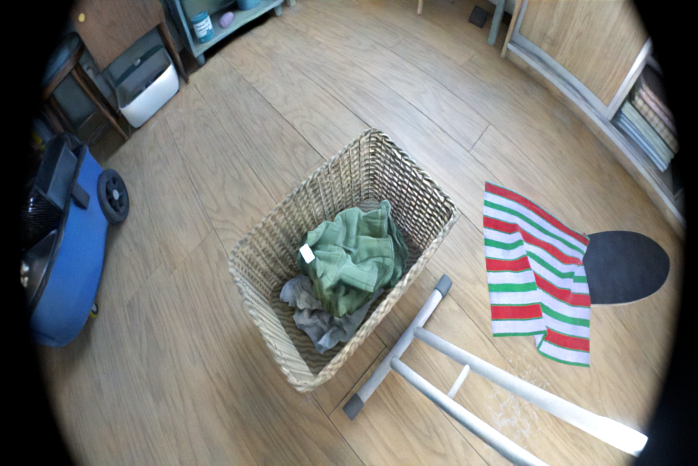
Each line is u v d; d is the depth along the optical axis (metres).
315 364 0.572
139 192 0.800
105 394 0.510
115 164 0.880
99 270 0.576
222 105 0.963
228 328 0.609
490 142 0.845
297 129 0.876
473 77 1.006
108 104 0.920
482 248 0.682
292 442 0.504
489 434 0.309
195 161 0.842
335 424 0.522
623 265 0.619
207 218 0.742
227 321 0.616
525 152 0.830
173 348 0.581
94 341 0.570
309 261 0.514
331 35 1.148
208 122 0.925
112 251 0.702
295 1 1.371
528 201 0.741
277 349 0.415
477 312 0.612
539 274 0.627
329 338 0.539
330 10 1.279
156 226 0.737
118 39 0.678
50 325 0.409
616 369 0.503
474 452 0.478
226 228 0.726
